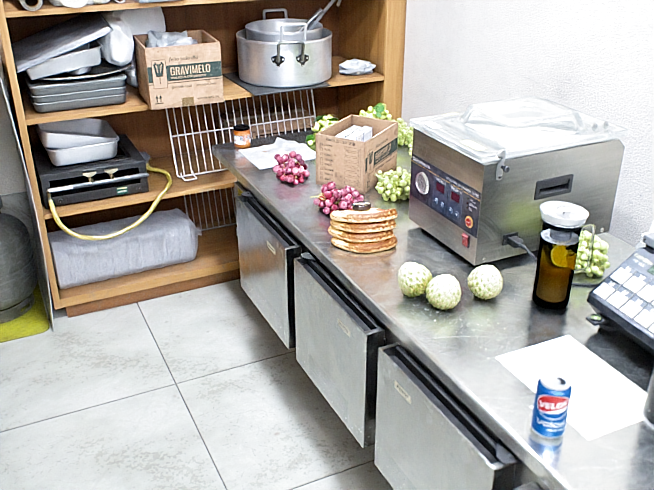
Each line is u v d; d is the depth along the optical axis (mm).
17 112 2646
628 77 2163
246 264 2657
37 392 2646
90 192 2941
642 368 1608
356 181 2480
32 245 3345
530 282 1948
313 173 2660
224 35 3332
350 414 2029
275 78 3030
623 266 1704
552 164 1963
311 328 2175
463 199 1972
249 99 3511
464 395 1549
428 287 1815
